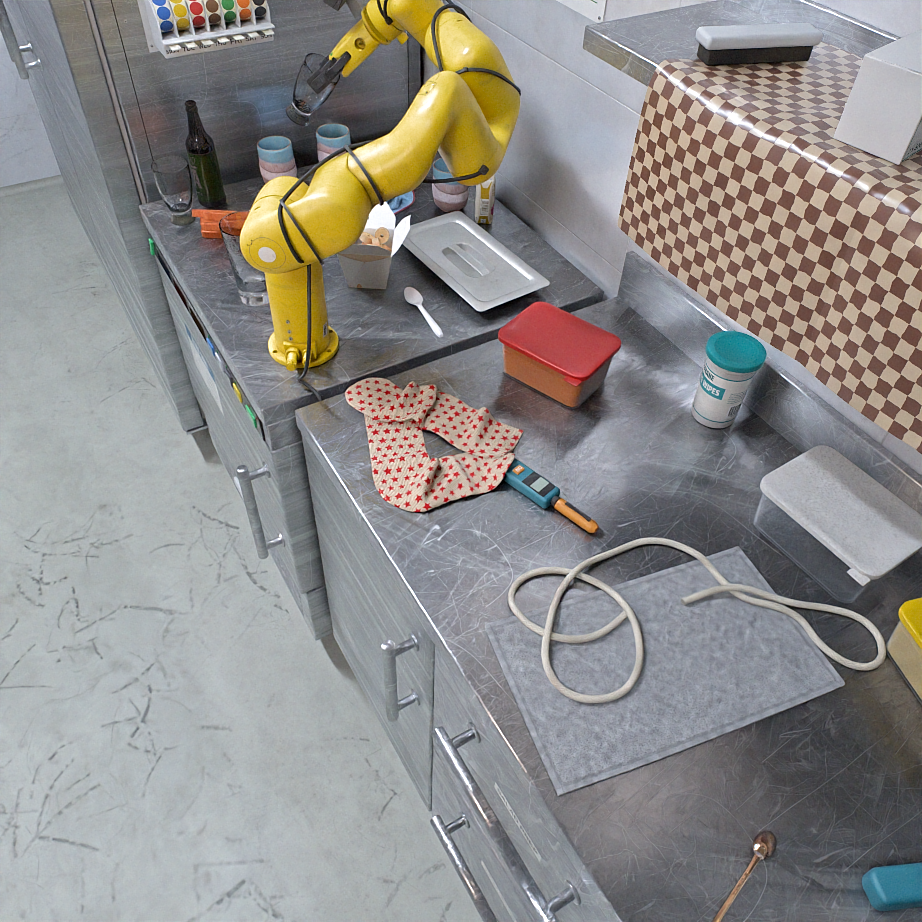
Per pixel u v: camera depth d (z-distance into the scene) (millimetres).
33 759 1786
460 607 1084
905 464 1158
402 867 1661
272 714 1877
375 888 1632
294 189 1145
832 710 1000
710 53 947
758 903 848
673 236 1010
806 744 969
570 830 891
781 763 952
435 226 1705
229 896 1613
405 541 1156
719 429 1337
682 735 967
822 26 1022
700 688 1010
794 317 896
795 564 1152
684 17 1073
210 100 1732
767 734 976
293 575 1733
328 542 1508
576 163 1579
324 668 1962
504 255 1632
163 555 2173
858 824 907
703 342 1416
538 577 1121
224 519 2264
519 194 1797
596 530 1168
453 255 1661
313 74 1521
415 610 1108
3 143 3298
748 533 1188
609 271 1611
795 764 952
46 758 1788
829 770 948
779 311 909
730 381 1256
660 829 896
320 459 1292
